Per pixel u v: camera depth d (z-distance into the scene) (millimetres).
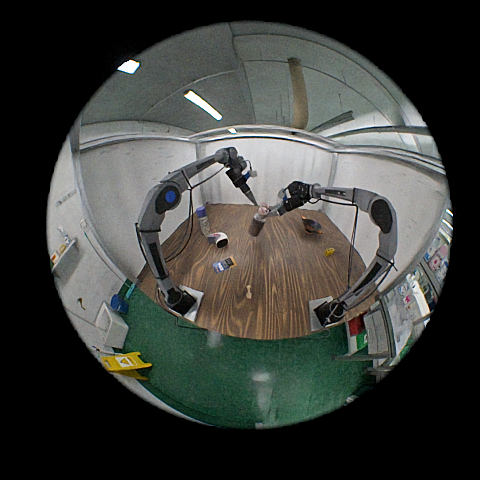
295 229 719
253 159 834
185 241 594
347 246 527
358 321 322
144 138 221
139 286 258
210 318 251
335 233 665
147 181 374
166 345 309
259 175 922
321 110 1065
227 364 325
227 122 1781
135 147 203
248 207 1040
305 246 567
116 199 192
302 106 456
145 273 338
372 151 197
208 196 1105
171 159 524
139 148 231
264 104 1483
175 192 167
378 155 171
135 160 242
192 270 423
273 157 807
